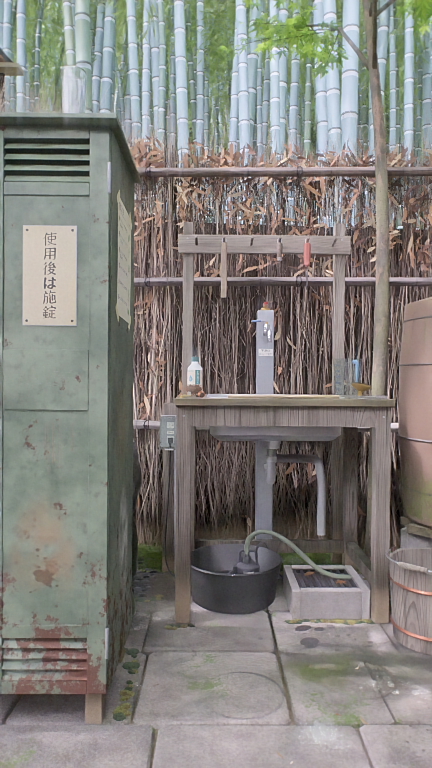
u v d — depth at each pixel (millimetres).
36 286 1289
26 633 1295
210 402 1873
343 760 1218
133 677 1550
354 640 1778
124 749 1249
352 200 2704
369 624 1895
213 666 1611
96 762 1206
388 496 1898
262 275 2717
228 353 2802
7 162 1470
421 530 1924
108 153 1288
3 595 1296
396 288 2732
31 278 1289
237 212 2732
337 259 2495
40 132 1286
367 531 2473
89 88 4339
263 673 1575
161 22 5902
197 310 2764
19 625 1295
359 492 2731
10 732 1306
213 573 1953
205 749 1251
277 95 5055
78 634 1296
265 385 2398
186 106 5334
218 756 1228
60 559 1297
